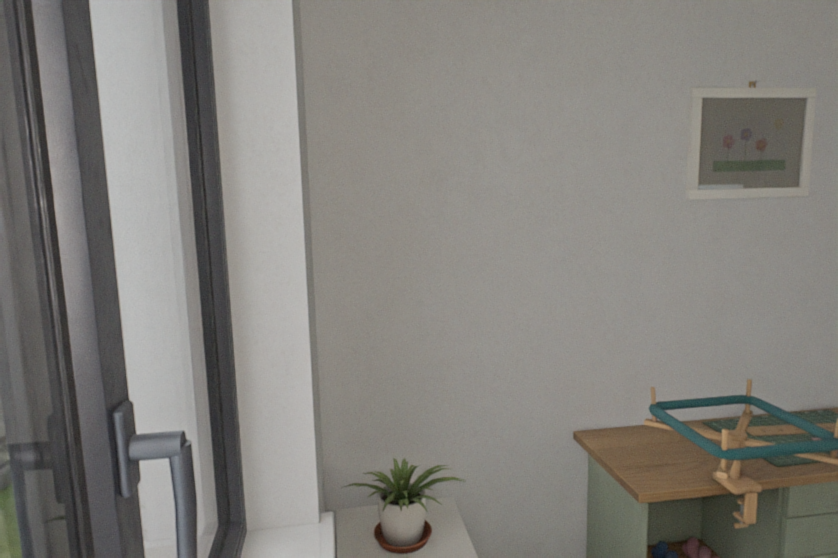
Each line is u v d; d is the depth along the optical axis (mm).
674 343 1782
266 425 1119
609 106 1644
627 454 1585
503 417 1727
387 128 1556
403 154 1572
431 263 1627
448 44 1550
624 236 1707
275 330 1097
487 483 1749
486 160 1610
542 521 1796
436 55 1549
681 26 1644
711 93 1667
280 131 1048
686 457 1560
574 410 1760
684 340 1786
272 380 1109
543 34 1586
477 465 1735
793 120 1730
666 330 1771
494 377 1705
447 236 1623
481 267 1651
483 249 1645
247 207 1057
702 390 1820
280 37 1026
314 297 1571
